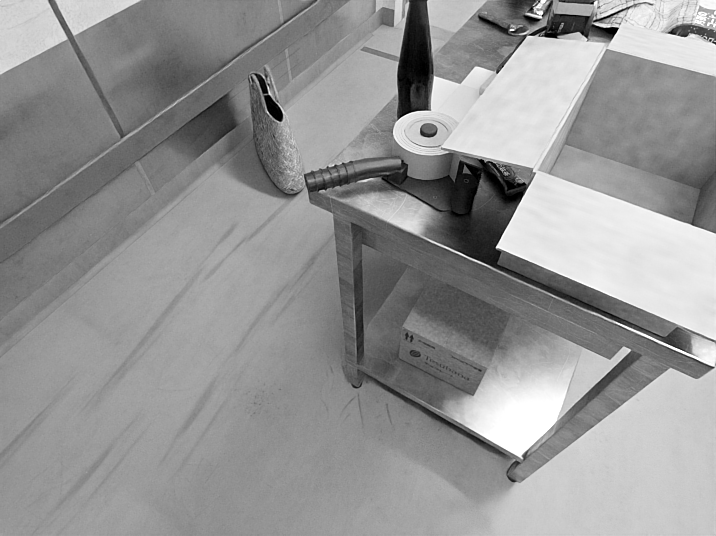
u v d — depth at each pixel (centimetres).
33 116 129.6
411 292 138.2
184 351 150.0
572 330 71.9
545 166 58.4
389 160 70.0
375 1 258.9
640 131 69.5
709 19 94.9
